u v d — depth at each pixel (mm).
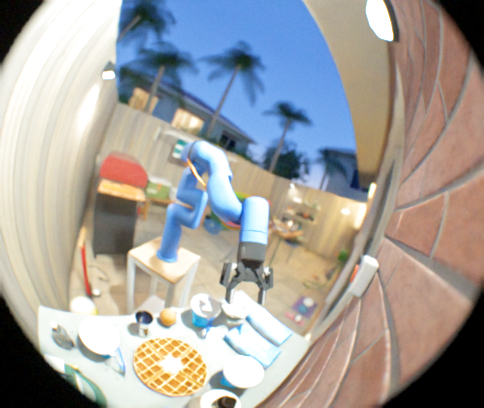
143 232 2030
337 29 710
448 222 54
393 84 612
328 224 3862
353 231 3332
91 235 1276
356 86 1226
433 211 94
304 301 1631
